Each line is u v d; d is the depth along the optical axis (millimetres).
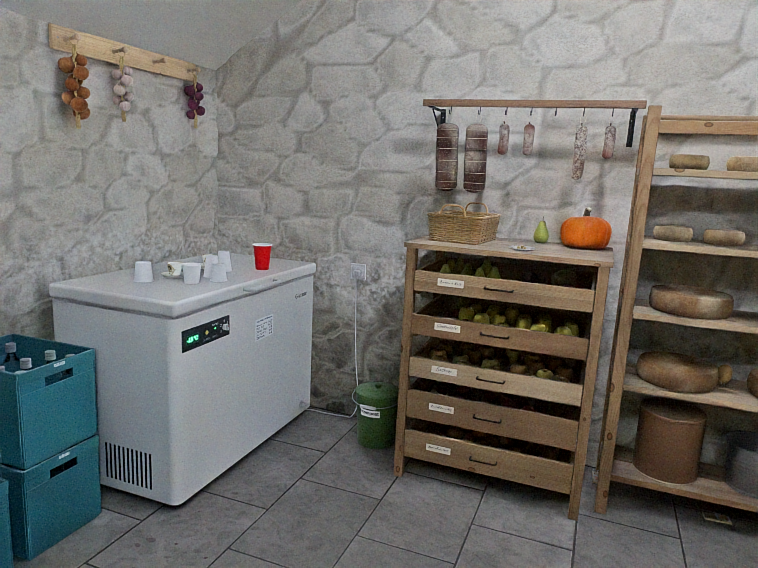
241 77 3144
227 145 3249
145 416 2210
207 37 2874
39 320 2353
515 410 2369
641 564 2114
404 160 2891
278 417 2893
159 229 2925
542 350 2289
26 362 2008
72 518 2103
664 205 2508
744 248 2173
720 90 2368
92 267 2568
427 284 2416
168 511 2281
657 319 2257
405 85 2825
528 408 2568
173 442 2188
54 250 2380
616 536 2270
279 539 2145
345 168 3022
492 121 2705
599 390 2741
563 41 2545
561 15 2535
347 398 3245
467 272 2548
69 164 2401
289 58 3029
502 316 2536
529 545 2187
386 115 2892
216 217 3356
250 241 3295
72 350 2136
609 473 2376
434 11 2730
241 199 3273
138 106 2716
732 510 2497
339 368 3226
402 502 2423
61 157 2363
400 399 2552
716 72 2364
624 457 2576
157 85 2806
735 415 2547
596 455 2790
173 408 2161
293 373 2987
